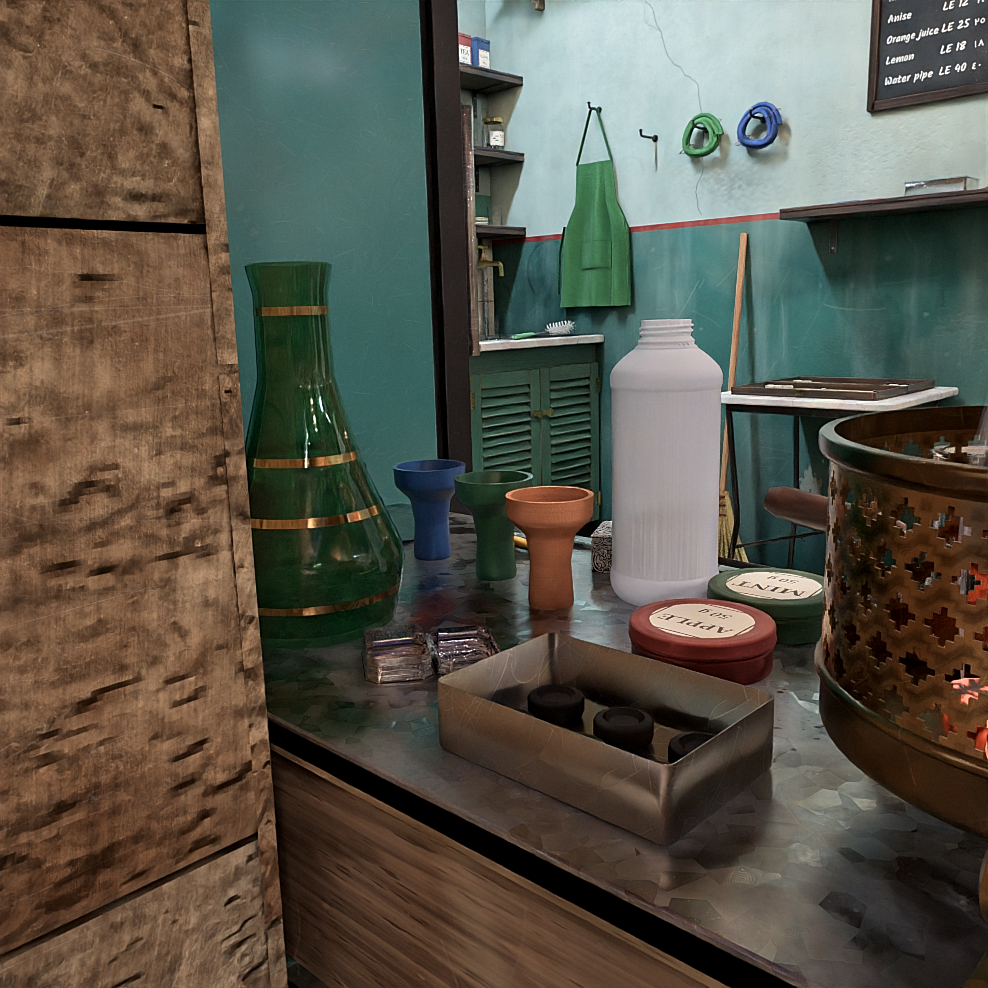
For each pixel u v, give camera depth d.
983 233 2.738
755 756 0.457
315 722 0.544
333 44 1.059
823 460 3.191
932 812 0.340
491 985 0.477
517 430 3.456
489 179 4.037
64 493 0.413
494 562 0.813
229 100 0.975
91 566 0.425
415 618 0.721
